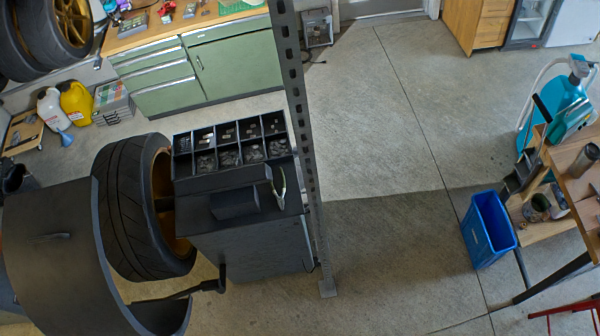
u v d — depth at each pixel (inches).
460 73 115.62
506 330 73.76
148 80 100.97
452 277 82.77
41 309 37.38
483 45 114.00
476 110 107.22
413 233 89.82
